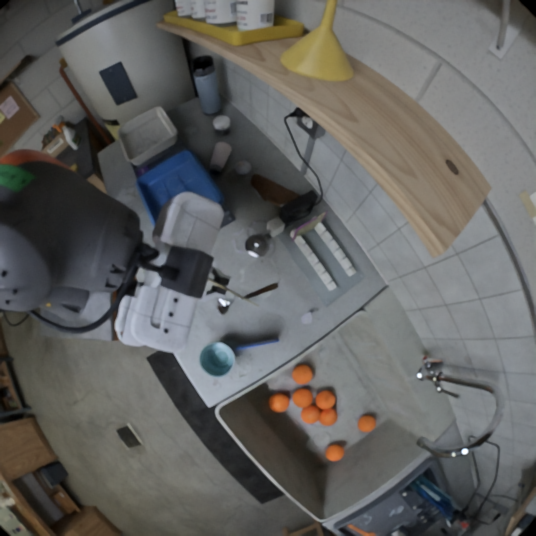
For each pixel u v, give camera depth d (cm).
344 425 76.2
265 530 97.5
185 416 126.5
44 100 55.0
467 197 18.6
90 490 94.3
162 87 68.0
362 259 61.5
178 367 135.1
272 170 68.2
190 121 74.4
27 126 57.3
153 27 40.5
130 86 57.6
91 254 15.7
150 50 48.8
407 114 21.7
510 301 22.5
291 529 97.7
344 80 22.8
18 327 132.7
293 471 60.3
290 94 22.5
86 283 16.9
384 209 45.6
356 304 58.3
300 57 21.1
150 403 127.7
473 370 36.4
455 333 40.1
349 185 52.0
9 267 8.5
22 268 9.5
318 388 80.7
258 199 65.4
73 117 79.6
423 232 18.1
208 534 93.1
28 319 136.0
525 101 7.0
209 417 127.0
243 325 56.6
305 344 55.7
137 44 42.9
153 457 115.7
